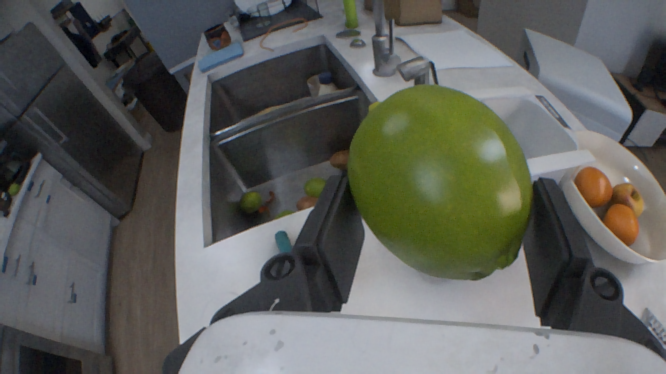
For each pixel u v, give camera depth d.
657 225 0.300
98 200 1.585
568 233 0.060
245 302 0.086
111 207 1.702
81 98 1.184
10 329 0.794
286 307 0.073
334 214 0.088
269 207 0.770
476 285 0.383
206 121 0.619
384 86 0.526
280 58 0.718
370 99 0.559
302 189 0.768
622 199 0.314
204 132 0.592
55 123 0.988
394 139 0.070
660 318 0.306
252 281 0.441
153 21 0.756
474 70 0.514
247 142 0.651
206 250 0.473
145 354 1.497
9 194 0.905
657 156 1.264
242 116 0.899
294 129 0.653
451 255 0.080
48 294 1.110
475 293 0.381
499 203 0.068
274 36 0.709
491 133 0.063
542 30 1.016
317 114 0.625
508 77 0.495
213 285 0.452
